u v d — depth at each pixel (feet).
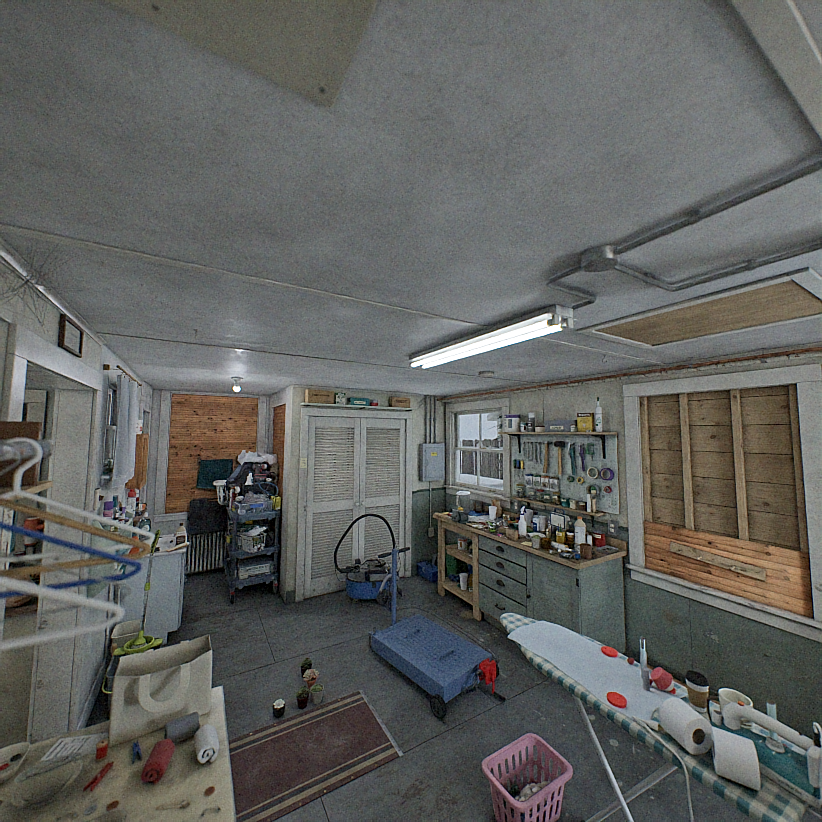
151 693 3.714
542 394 12.254
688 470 8.583
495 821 5.606
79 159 2.377
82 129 2.140
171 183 2.599
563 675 4.695
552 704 8.049
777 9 1.490
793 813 3.002
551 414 11.906
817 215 2.916
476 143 2.221
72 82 1.852
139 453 10.602
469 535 12.189
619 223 3.047
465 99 1.930
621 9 1.516
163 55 1.716
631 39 1.631
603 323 5.713
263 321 5.807
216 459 15.892
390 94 1.904
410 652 8.957
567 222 3.039
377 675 8.968
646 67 1.755
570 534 10.174
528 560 10.013
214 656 9.678
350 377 11.553
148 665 3.944
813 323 5.691
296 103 1.961
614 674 4.712
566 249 3.481
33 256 3.703
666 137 2.165
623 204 2.796
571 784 6.209
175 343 7.188
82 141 2.229
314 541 13.382
